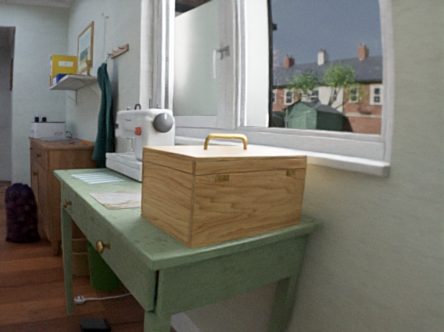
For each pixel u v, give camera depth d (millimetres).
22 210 2346
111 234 760
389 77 574
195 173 534
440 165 432
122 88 1927
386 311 520
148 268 573
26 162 3463
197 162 532
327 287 677
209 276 600
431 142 447
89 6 2598
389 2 540
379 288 544
